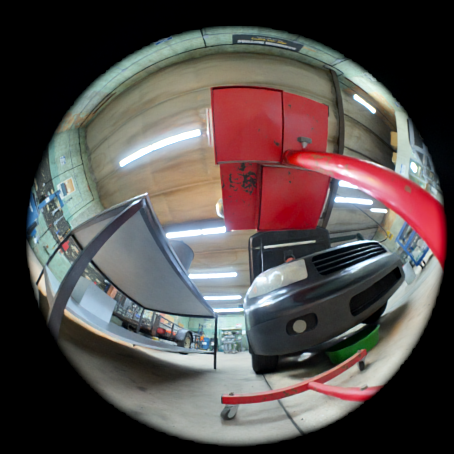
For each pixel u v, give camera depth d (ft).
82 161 3.929
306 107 0.906
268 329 1.621
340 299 1.319
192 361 3.625
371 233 15.598
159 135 5.850
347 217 12.940
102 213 1.318
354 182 0.385
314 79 2.552
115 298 8.818
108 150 5.343
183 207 9.992
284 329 1.461
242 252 14.017
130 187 7.824
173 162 7.412
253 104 0.781
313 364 1.490
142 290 3.073
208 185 9.113
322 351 2.434
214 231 11.354
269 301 1.902
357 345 0.788
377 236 15.105
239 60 2.212
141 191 8.395
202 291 19.672
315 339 1.146
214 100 0.737
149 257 2.017
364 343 0.714
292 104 0.915
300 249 6.377
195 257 14.328
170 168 7.680
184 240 12.575
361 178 0.324
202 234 12.177
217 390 0.909
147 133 5.482
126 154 6.182
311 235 6.330
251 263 6.187
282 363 2.656
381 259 1.443
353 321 1.036
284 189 1.583
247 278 17.404
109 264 2.255
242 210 1.992
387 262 1.317
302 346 1.178
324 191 1.572
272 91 0.651
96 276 6.903
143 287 2.911
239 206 1.945
